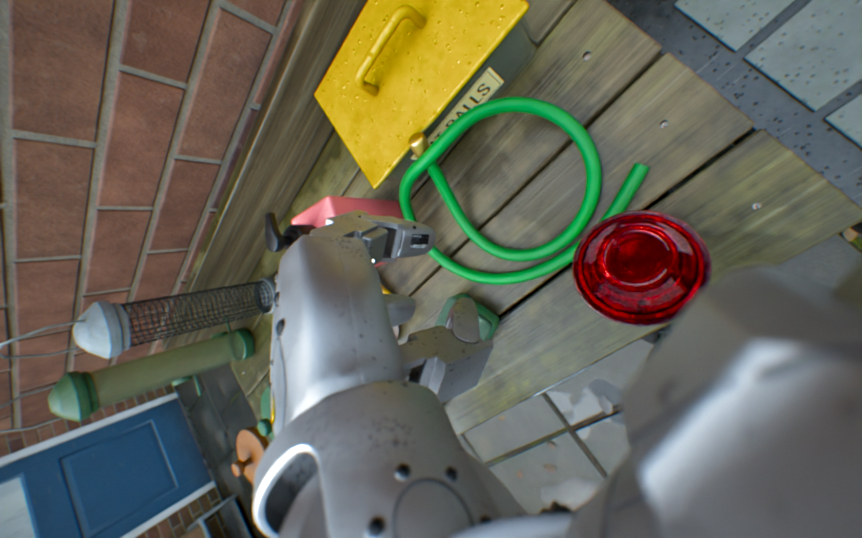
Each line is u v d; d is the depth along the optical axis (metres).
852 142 0.370
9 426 0.759
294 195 0.575
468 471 0.077
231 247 0.588
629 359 1.049
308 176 0.559
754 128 0.412
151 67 0.376
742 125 0.262
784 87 0.391
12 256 0.458
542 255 0.348
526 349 0.383
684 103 0.279
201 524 2.546
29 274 0.491
